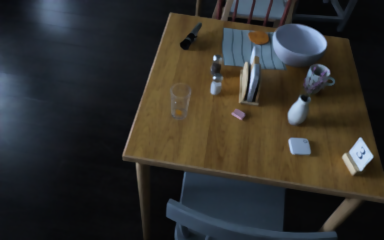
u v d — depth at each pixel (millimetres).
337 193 1011
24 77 2250
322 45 1326
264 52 1402
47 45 2477
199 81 1262
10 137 1935
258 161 1049
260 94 1241
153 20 2776
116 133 2008
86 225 1638
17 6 2765
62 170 1822
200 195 1278
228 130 1120
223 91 1237
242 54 1383
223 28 1490
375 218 1774
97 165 1858
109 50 2492
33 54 2403
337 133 1146
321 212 1773
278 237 784
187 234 1102
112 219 1667
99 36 2589
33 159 1853
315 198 1824
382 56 2686
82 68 2347
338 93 1275
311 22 2927
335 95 1266
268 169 1033
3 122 2000
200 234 1181
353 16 3039
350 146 1114
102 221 1657
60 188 1754
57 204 1696
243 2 2006
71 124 2026
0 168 1803
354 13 3074
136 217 1683
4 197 1700
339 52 1440
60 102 2132
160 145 1061
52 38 2533
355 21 2988
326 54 1424
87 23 2685
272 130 1134
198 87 1241
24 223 1623
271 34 1487
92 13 2777
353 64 1394
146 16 2806
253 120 1156
